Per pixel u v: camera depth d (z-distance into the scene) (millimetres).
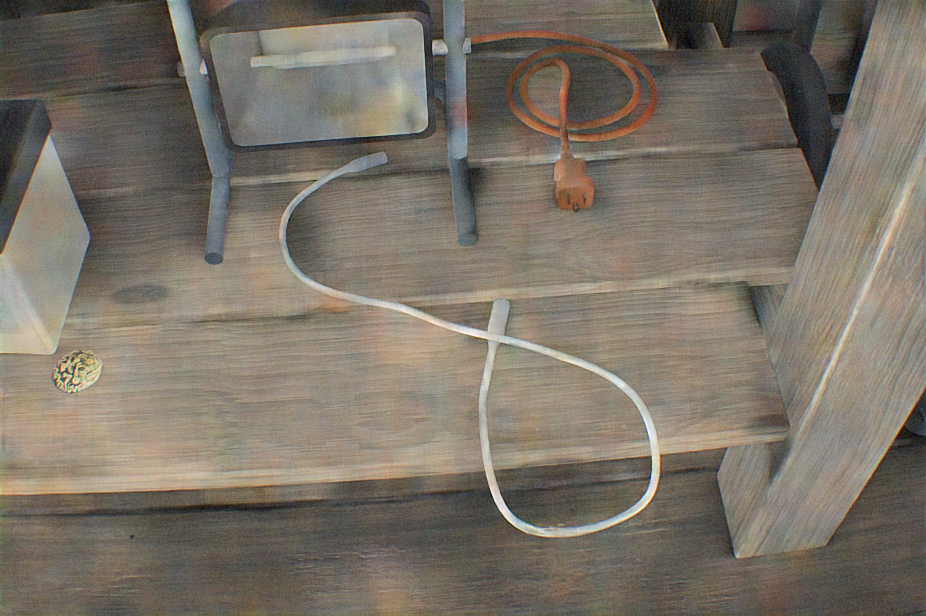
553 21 1014
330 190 872
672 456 949
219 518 916
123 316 791
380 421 728
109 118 940
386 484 938
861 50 972
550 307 789
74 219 803
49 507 921
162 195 874
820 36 1284
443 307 791
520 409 732
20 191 694
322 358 763
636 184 869
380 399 740
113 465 706
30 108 721
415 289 803
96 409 736
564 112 901
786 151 893
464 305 792
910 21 488
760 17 1278
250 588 873
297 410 735
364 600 865
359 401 739
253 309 794
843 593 851
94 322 790
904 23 495
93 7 1185
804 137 1018
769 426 716
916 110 493
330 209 858
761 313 852
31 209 720
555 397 738
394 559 890
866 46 545
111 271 821
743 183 868
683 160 887
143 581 875
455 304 793
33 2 1168
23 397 743
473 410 732
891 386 668
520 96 938
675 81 954
